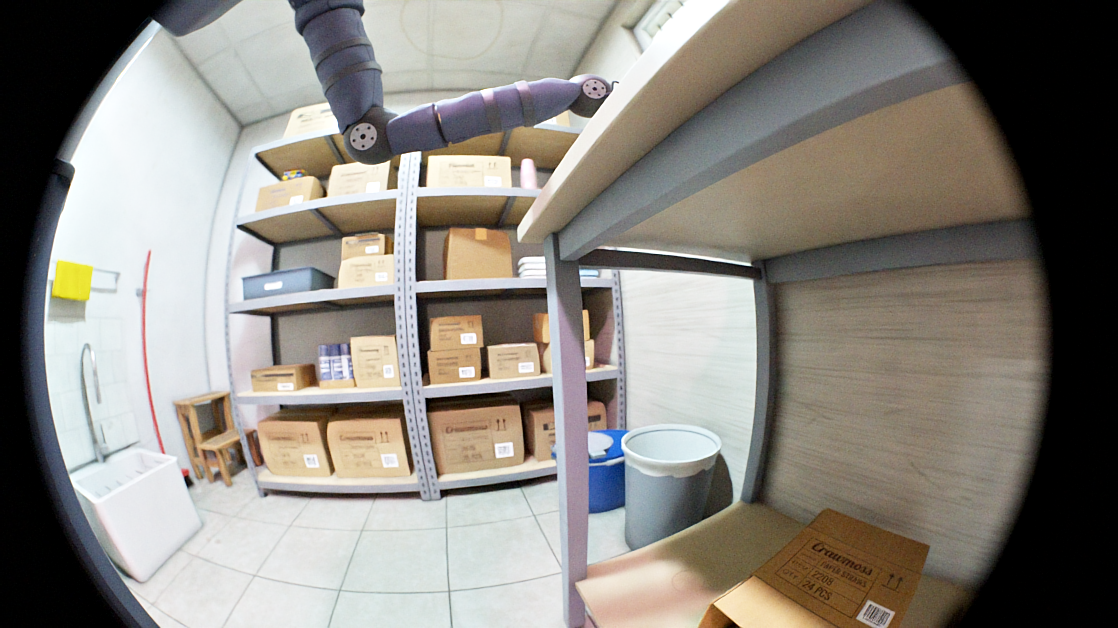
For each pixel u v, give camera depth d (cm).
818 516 27.9
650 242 46.3
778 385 57.4
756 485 56.7
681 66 9.5
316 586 48.0
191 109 44.9
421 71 120.3
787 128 8.3
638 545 69.8
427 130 29.8
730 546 43.9
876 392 31.5
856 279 35.2
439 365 113.8
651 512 66.3
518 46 110.3
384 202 110.0
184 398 82.8
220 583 29.6
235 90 66.2
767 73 7.4
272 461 93.8
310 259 130.3
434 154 135.1
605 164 21.7
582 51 114.8
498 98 28.4
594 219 29.6
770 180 20.3
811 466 45.3
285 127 114.9
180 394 81.7
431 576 63.6
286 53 63.5
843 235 29.9
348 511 92.4
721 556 41.8
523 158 150.4
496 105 28.9
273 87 84.0
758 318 57.4
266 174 115.7
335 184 102.7
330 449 103.3
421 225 145.2
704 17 5.8
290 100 103.4
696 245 47.0
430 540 81.6
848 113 5.1
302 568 53.3
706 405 83.1
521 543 81.8
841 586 12.6
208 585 25.5
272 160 94.3
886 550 12.1
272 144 81.7
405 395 105.7
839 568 15.4
